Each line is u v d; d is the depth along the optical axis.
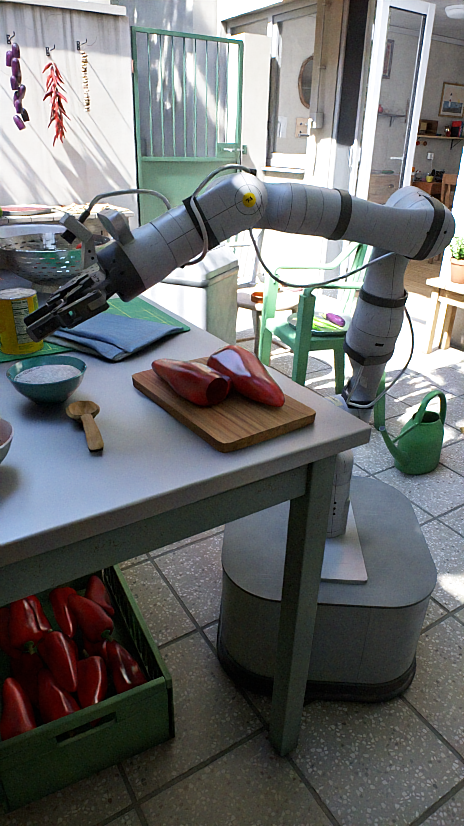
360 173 4.095
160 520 0.650
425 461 1.987
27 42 3.339
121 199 4.056
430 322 3.113
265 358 2.411
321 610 1.060
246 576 1.108
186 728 1.116
